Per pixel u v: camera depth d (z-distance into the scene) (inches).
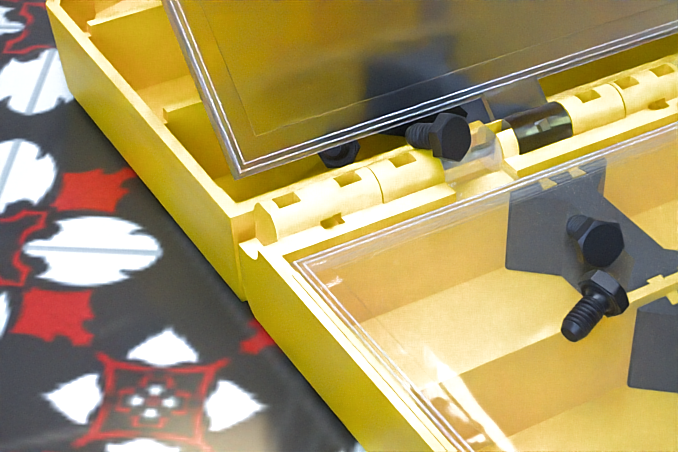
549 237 15.20
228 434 13.95
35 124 17.63
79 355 14.74
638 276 14.07
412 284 15.03
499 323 14.93
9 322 15.09
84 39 16.85
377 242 14.52
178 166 15.25
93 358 14.71
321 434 13.95
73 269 15.70
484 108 16.11
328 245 14.23
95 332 14.98
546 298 15.19
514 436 13.79
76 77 17.45
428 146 14.68
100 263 15.77
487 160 15.35
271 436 13.93
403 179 14.63
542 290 15.28
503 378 13.33
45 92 18.12
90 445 13.85
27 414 14.14
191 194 15.24
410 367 14.47
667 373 14.05
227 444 13.86
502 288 15.31
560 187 15.09
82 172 16.93
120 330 15.00
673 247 15.77
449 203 14.72
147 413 14.15
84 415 14.13
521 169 14.98
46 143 17.35
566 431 13.83
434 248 14.93
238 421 14.08
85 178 16.85
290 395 14.33
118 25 17.40
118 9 19.31
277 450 13.80
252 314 15.18
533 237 15.23
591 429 13.84
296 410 14.18
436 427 13.22
